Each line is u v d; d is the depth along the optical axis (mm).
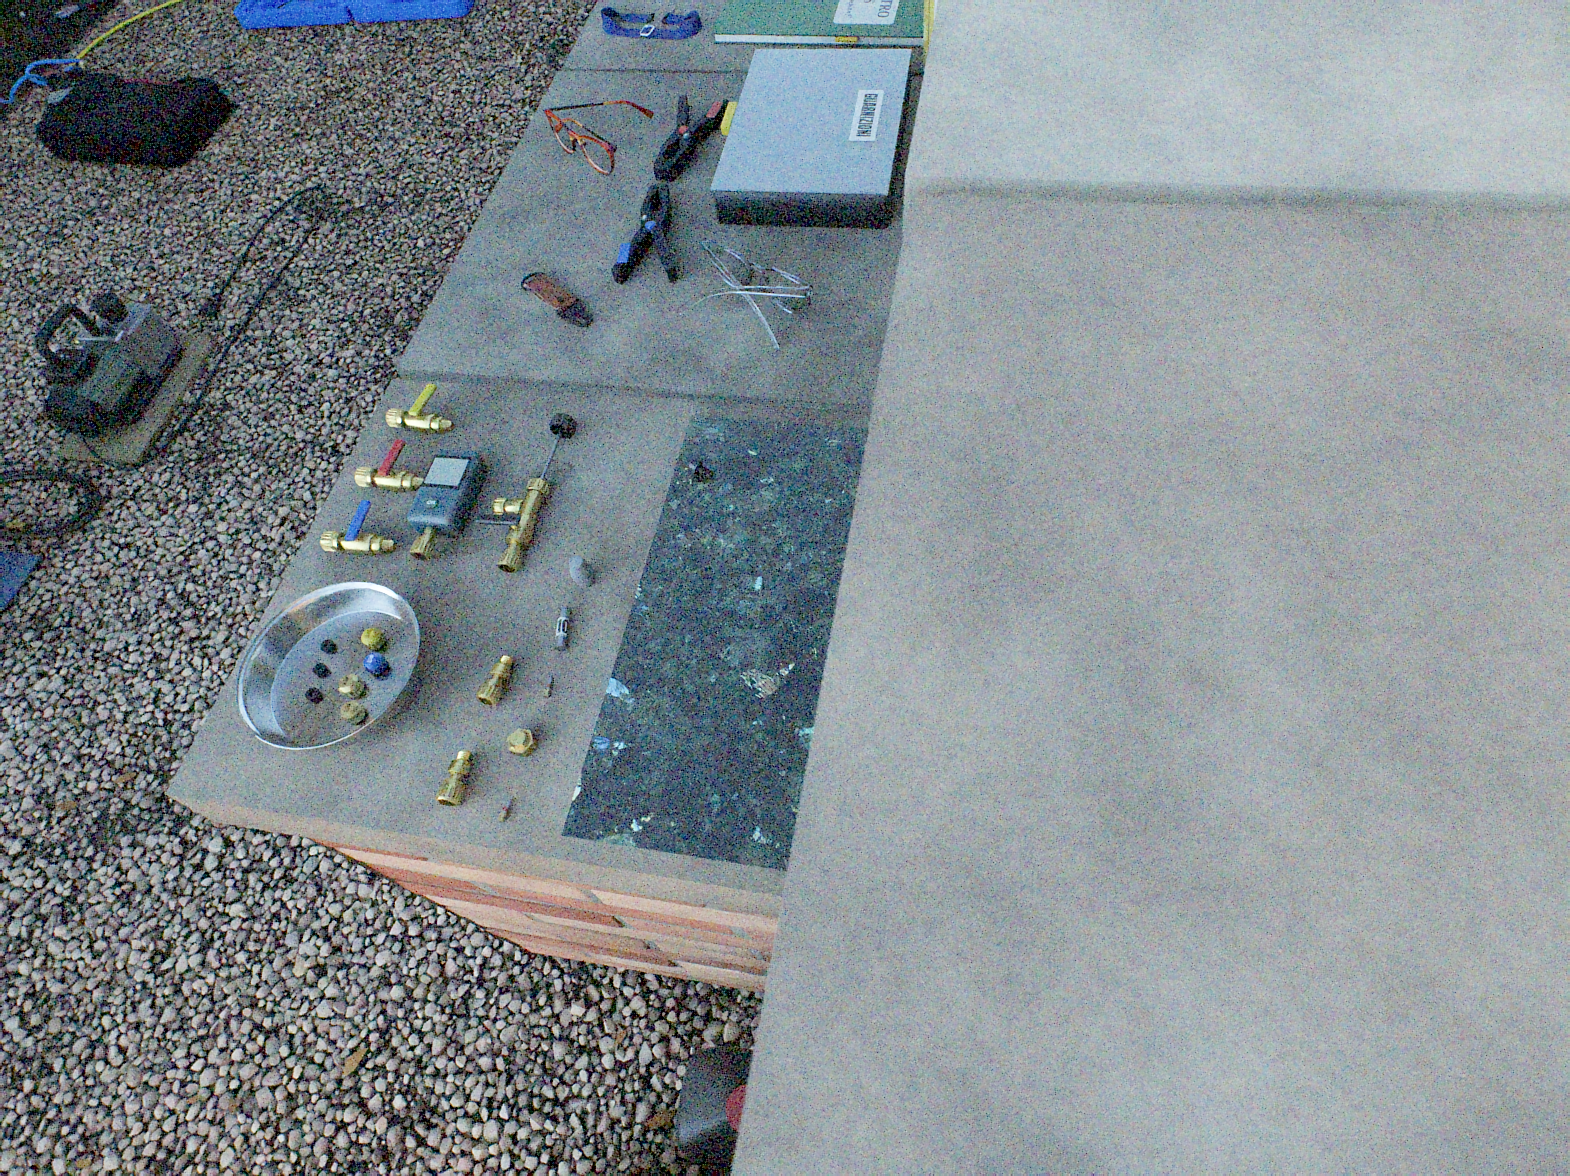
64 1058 1410
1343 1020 150
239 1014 1422
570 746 729
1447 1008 149
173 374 2176
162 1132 1335
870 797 177
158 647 1782
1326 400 218
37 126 2673
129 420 2079
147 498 1997
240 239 2471
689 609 783
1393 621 186
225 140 2738
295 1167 1302
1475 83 277
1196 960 156
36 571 1914
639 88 1225
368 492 889
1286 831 166
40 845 1600
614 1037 1348
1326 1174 139
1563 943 153
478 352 980
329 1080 1354
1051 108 289
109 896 1526
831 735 185
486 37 2931
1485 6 298
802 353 937
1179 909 161
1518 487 200
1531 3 296
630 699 743
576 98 1225
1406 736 174
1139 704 182
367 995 1413
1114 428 219
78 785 1642
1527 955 152
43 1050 1415
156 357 2138
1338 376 221
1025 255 254
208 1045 1393
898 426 225
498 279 1041
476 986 1402
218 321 2300
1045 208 264
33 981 1467
